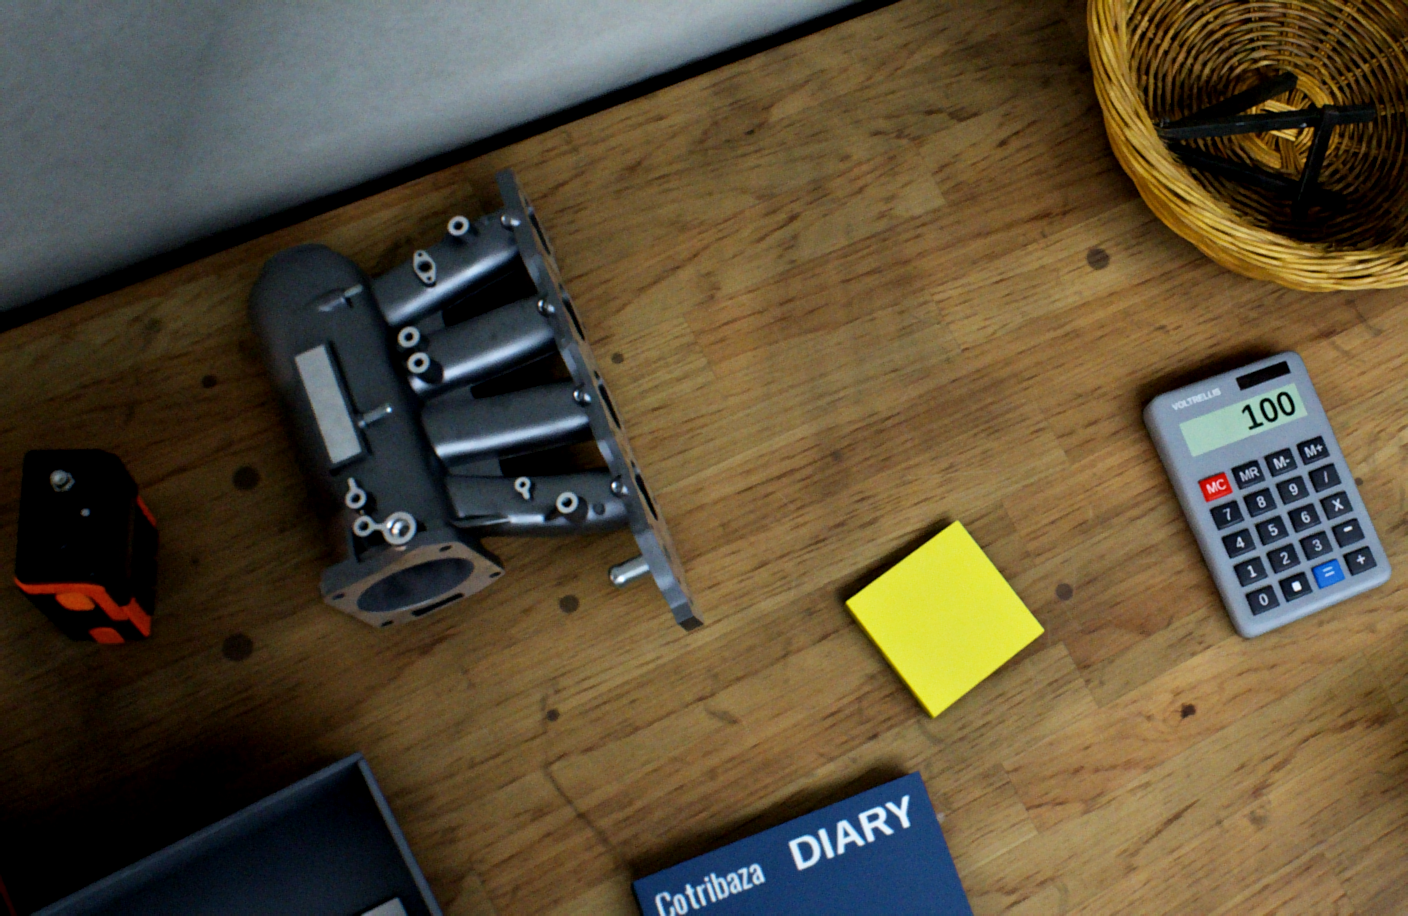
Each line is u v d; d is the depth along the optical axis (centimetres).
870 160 115.3
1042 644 108.9
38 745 94.0
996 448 111.8
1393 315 121.5
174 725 95.9
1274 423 115.0
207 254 107.0
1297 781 110.4
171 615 97.4
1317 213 120.4
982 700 107.0
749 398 108.8
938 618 106.7
